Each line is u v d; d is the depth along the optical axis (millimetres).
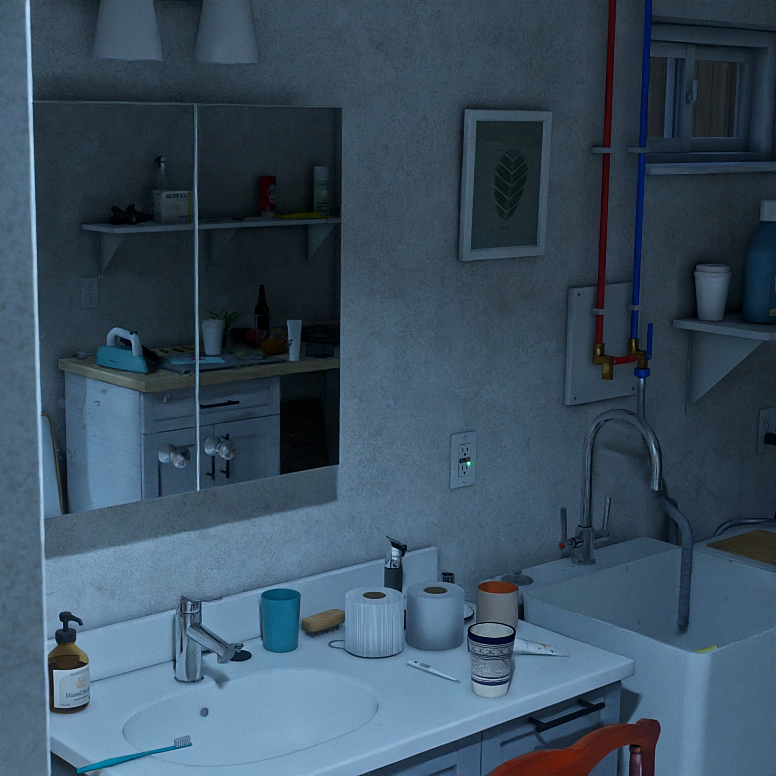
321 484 2878
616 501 3489
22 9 574
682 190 3485
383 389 2949
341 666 2665
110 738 2346
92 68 2423
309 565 2888
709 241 3582
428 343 3012
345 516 2931
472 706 2495
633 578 3328
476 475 3162
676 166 3427
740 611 3327
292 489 2832
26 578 611
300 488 2844
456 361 3073
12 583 607
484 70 3006
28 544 609
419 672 2642
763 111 3894
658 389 3533
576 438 3361
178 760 2528
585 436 3252
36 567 613
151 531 2631
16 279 589
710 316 3511
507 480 3228
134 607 2631
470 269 3061
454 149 2982
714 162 3751
